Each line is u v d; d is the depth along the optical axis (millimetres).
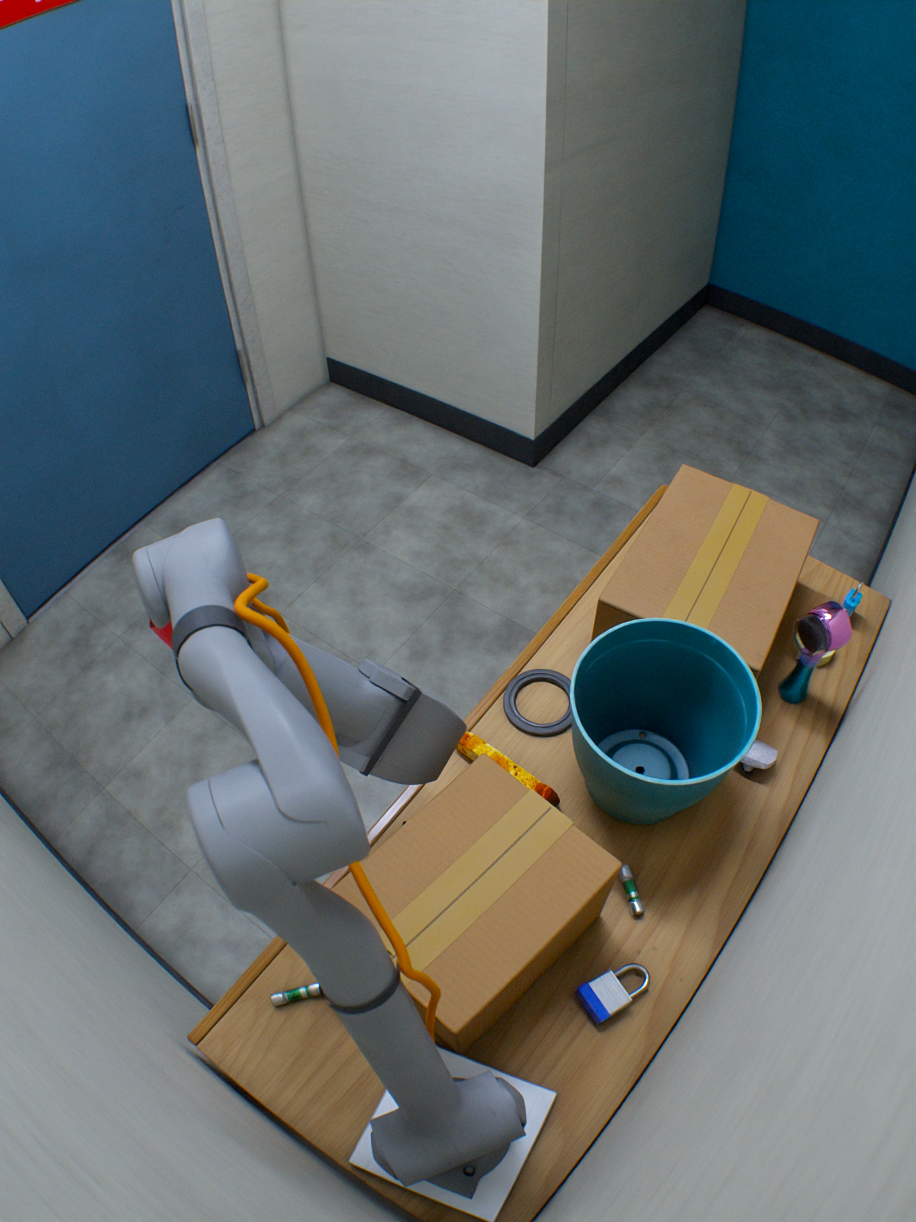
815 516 2129
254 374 2228
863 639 959
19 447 1675
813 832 615
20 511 1768
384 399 2427
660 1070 582
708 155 2188
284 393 2391
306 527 2119
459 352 2099
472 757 864
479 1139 513
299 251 2109
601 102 1549
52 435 1745
